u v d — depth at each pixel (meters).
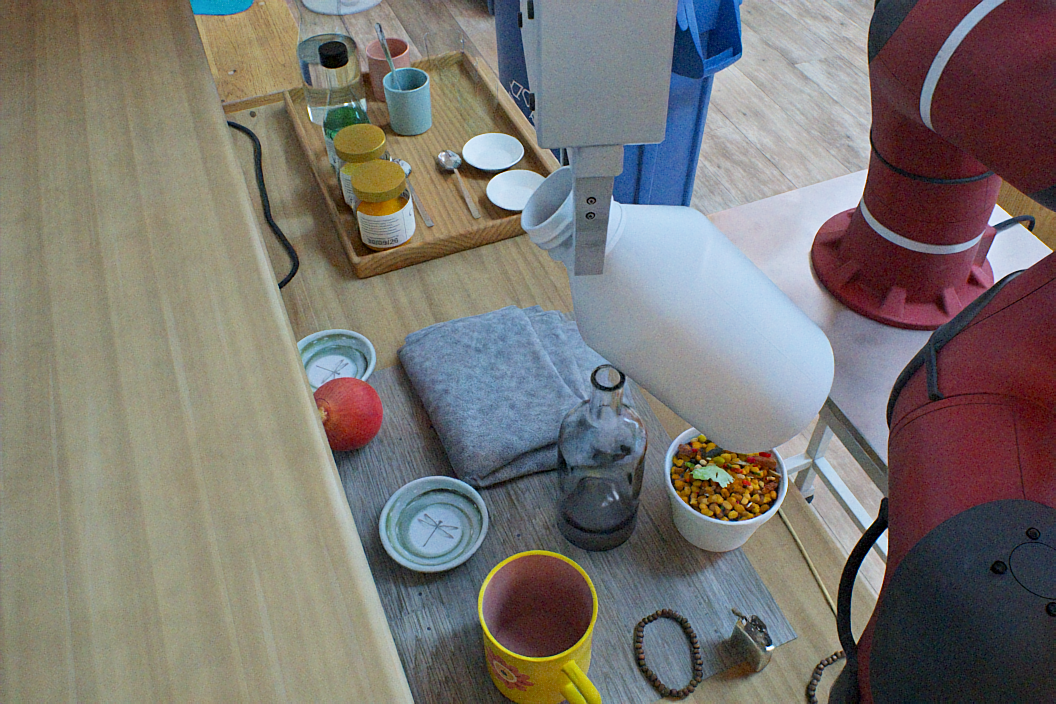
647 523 0.796
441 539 0.777
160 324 0.161
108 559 0.129
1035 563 0.333
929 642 0.346
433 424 0.856
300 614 0.123
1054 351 0.395
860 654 0.415
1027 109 0.651
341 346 0.932
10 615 0.123
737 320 0.377
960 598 0.336
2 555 0.129
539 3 0.261
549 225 0.357
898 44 0.740
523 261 1.035
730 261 0.378
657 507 0.808
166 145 0.199
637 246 0.366
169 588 0.125
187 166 0.194
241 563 0.128
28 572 0.127
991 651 0.326
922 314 0.966
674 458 0.769
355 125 1.057
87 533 0.132
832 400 0.901
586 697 0.605
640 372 0.391
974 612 0.331
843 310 0.985
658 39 0.271
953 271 0.949
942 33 0.701
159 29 0.236
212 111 0.208
